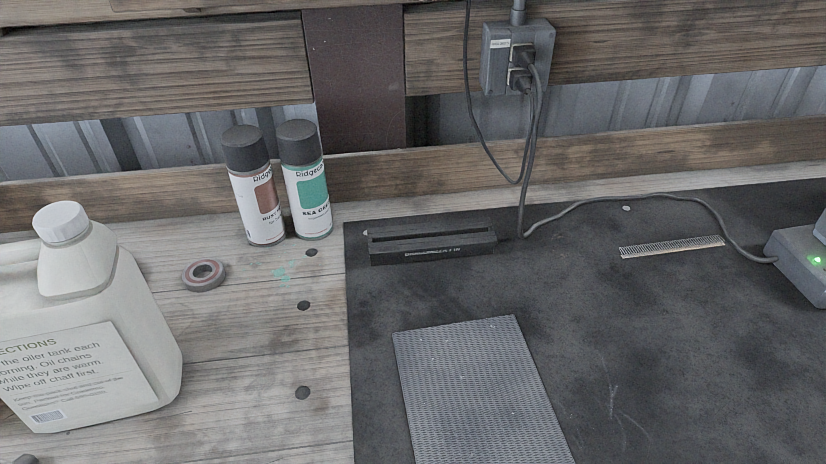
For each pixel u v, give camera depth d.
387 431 0.657
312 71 0.864
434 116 1.188
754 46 0.935
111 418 0.667
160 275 0.863
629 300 0.805
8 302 0.544
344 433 0.661
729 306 0.794
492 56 0.829
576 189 1.014
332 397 0.698
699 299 0.805
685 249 0.883
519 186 1.023
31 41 0.780
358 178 0.961
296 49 0.837
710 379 0.705
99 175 0.896
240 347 0.758
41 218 0.520
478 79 0.910
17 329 0.541
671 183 1.024
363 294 0.821
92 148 1.128
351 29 0.827
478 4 0.845
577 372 0.715
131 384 0.635
